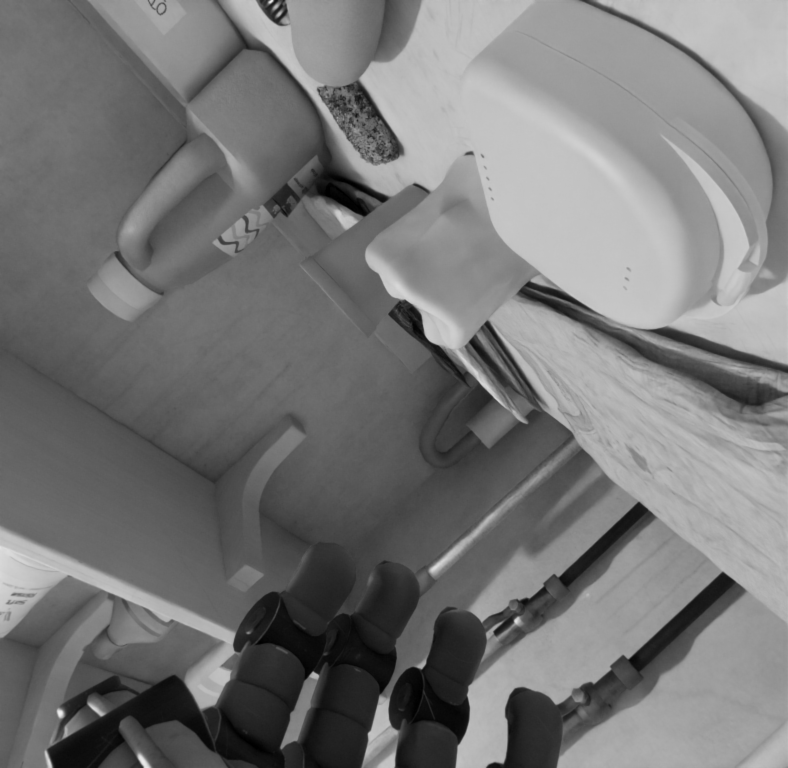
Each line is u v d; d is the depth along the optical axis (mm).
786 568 274
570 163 126
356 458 929
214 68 440
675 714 560
